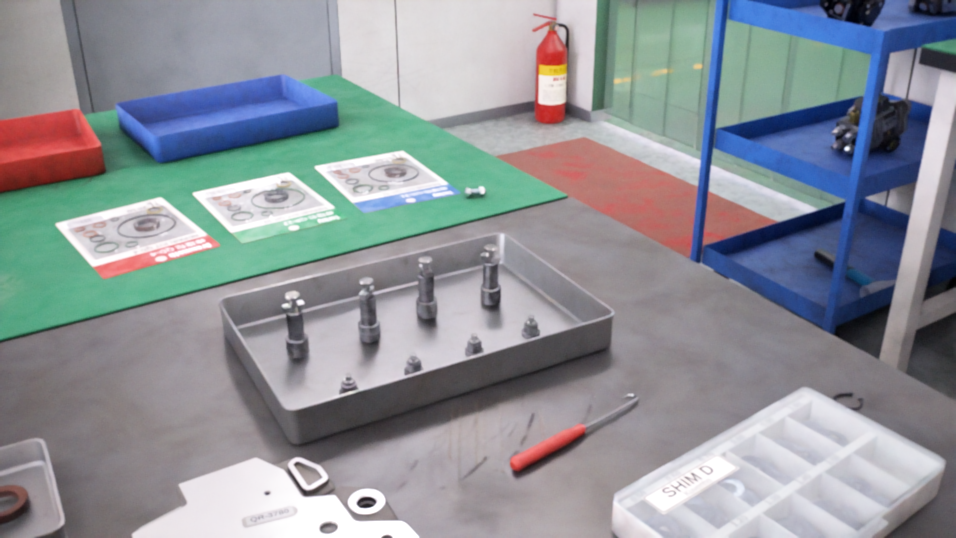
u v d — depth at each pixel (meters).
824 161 2.315
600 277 0.954
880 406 0.745
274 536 0.514
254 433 0.718
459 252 0.954
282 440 0.710
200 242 1.033
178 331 0.858
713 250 2.510
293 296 0.788
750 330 0.856
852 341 2.418
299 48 3.551
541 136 3.934
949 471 0.670
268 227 1.069
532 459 0.677
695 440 0.708
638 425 0.725
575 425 0.726
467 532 0.619
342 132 1.383
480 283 0.941
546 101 4.040
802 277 2.476
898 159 2.329
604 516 0.632
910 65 2.714
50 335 0.852
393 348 0.829
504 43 4.041
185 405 0.751
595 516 0.632
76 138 1.363
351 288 0.907
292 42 3.527
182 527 0.520
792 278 2.471
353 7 3.604
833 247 2.644
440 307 0.897
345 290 0.905
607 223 1.077
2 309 0.897
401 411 0.738
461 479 0.668
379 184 1.188
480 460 0.687
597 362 0.808
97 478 0.668
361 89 1.594
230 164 1.262
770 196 3.323
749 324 0.866
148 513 0.635
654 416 0.736
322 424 0.705
